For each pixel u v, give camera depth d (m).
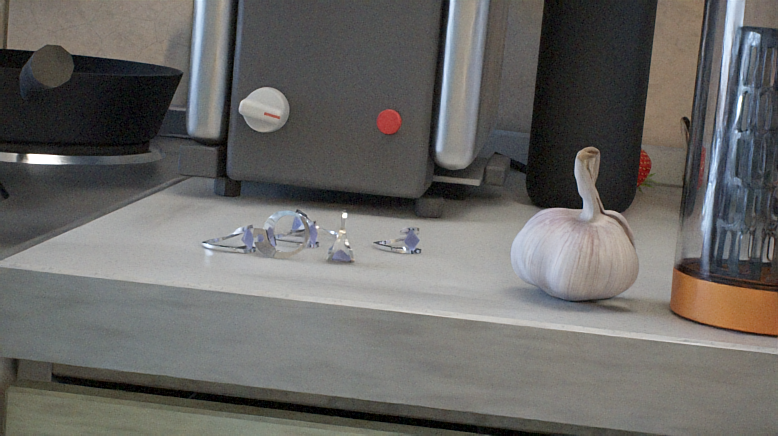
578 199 0.995
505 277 0.742
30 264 0.668
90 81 1.008
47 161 1.011
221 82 0.907
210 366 0.659
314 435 0.677
